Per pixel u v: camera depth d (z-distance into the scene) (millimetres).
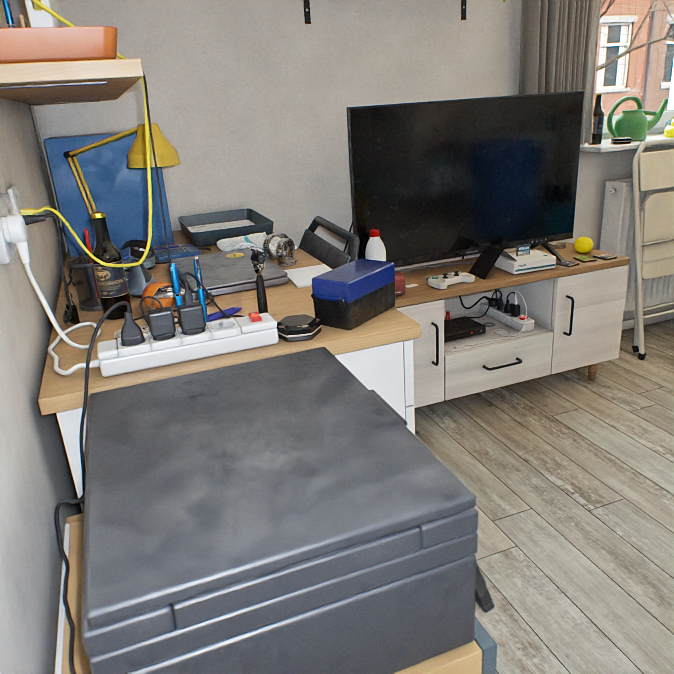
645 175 2425
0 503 602
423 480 590
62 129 1804
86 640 464
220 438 691
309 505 565
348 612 552
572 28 2188
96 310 1212
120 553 520
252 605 511
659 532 1580
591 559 1505
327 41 1994
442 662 617
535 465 1896
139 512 572
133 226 1736
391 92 2126
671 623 1313
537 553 1537
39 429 882
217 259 1469
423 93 2169
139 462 654
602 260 2211
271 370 860
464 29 2147
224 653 516
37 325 1050
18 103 1411
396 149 1966
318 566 522
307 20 1949
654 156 2428
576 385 2386
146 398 801
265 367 872
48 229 1518
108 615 464
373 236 1963
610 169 2571
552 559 1514
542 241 2292
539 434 2065
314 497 576
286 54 1962
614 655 1248
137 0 1768
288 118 2028
